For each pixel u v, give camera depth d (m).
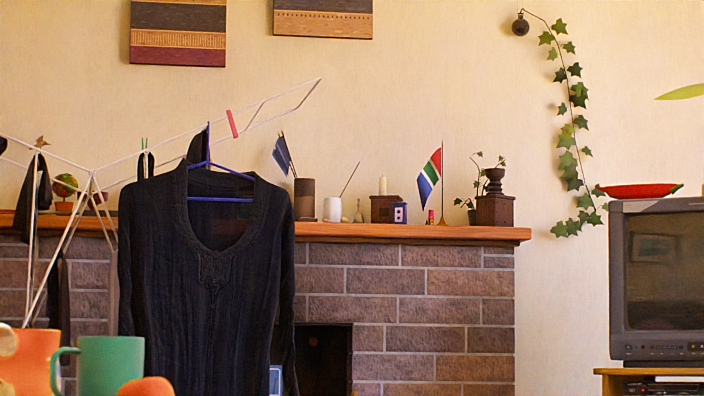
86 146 5.254
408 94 5.445
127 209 4.269
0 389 2.000
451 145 5.448
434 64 5.471
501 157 5.416
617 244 4.714
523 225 5.457
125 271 4.232
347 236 5.157
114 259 4.351
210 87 5.341
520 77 5.514
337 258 5.173
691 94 4.789
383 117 5.422
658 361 4.642
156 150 5.289
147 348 4.208
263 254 4.313
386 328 5.177
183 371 4.234
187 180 4.302
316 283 5.155
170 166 5.290
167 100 5.313
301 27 5.376
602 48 5.572
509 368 5.221
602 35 5.577
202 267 4.281
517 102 5.502
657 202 4.678
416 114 5.441
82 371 1.968
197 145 4.484
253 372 4.259
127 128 5.282
